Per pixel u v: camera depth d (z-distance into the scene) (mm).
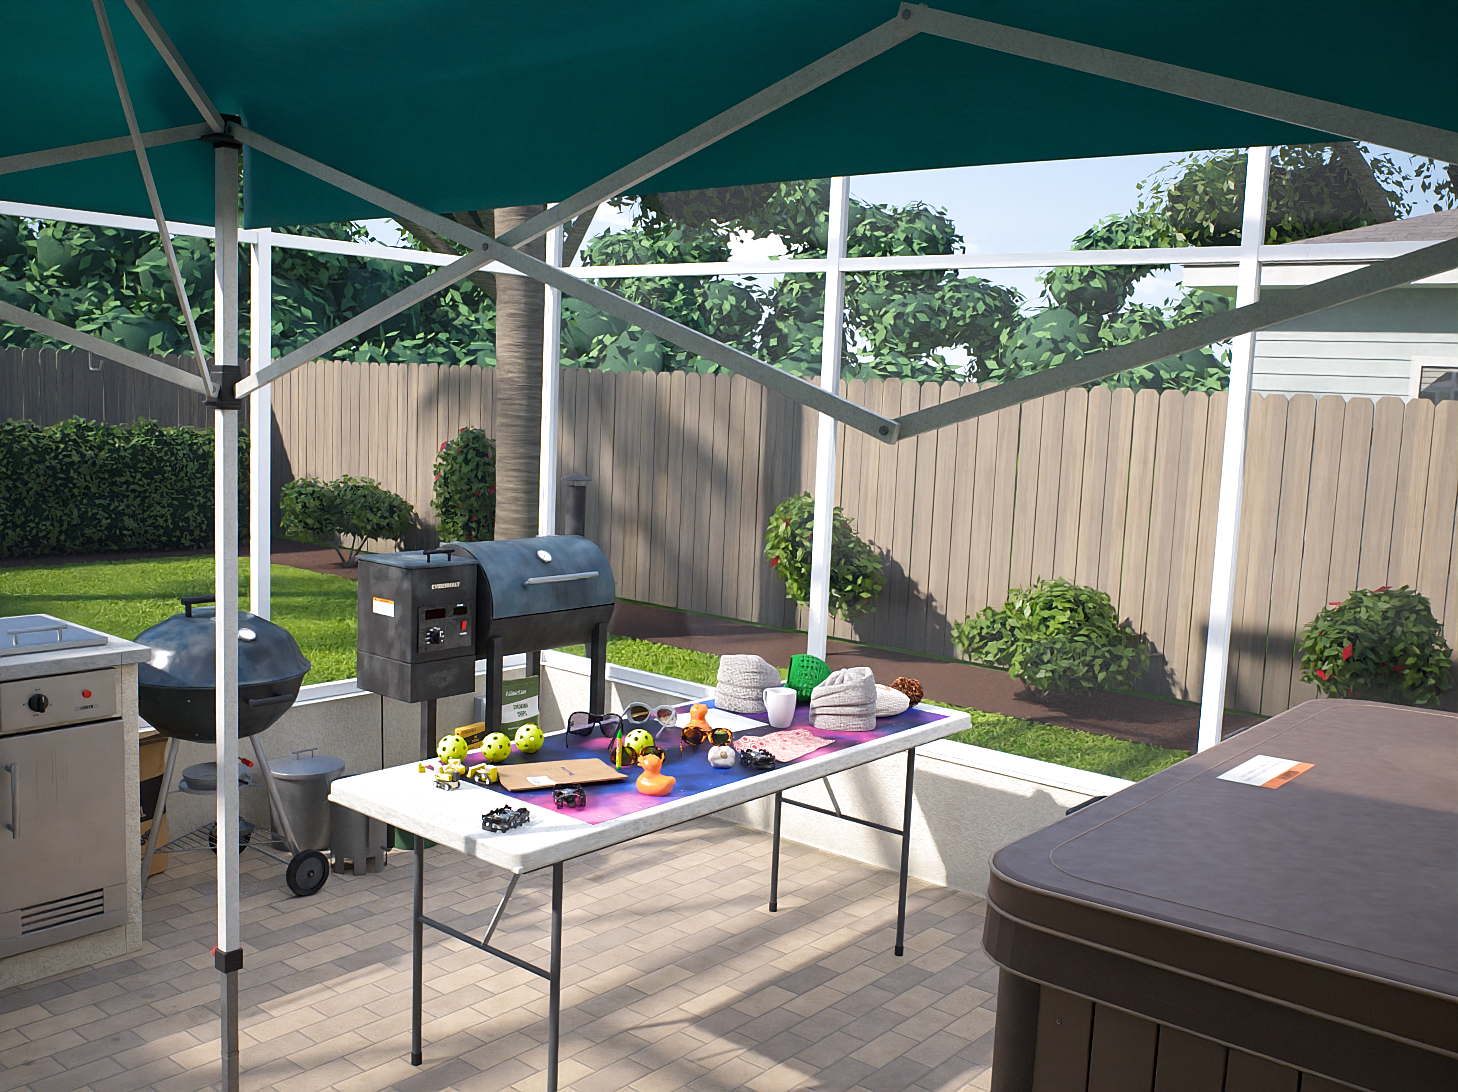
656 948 4101
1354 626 6328
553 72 1961
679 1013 3679
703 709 3701
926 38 1600
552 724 5977
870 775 4900
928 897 4617
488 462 10613
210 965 3838
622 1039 3518
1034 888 2118
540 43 1915
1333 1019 1834
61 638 3745
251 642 4167
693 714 3700
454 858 4792
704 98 1812
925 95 1598
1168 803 2591
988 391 1505
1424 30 1249
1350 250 3767
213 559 11898
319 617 9336
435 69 2075
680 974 3926
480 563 4887
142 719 4619
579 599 5183
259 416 4827
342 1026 3517
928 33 1597
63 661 3612
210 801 4818
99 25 1882
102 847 3771
